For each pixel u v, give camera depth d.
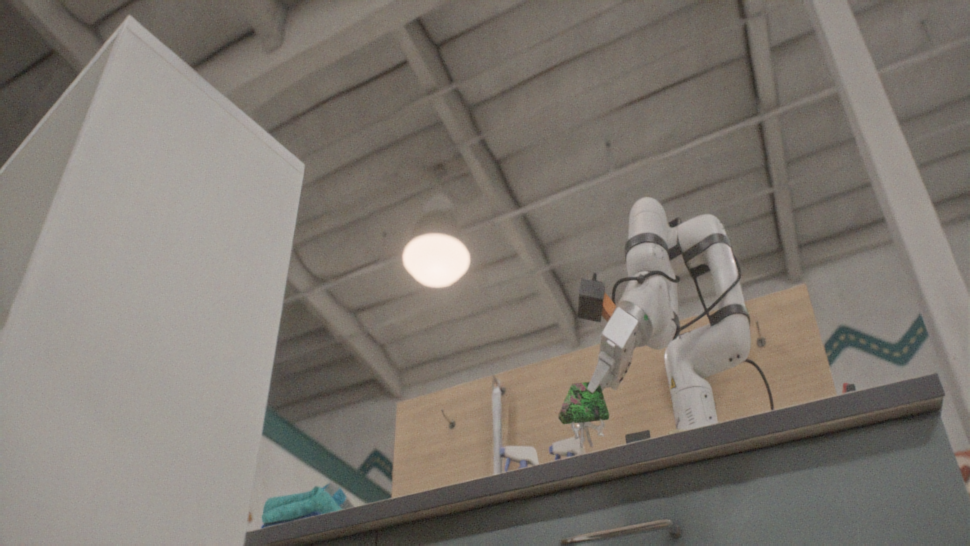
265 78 4.969
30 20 4.887
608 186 6.335
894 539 0.814
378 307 7.774
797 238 6.713
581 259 7.066
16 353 0.583
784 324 1.600
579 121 5.838
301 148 6.039
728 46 5.226
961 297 2.140
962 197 6.306
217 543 0.684
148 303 0.699
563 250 7.002
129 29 0.781
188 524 0.664
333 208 6.512
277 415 6.236
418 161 6.085
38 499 0.564
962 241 6.224
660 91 5.818
